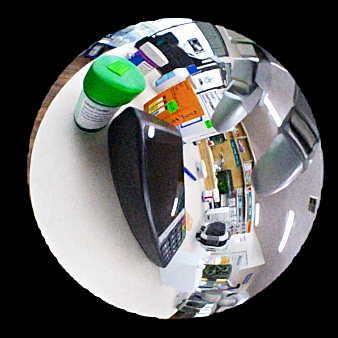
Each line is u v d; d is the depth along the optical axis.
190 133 0.250
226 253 2.577
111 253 0.060
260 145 2.359
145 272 0.080
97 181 0.078
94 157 0.078
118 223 0.086
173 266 0.098
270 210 1.819
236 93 0.053
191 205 0.284
